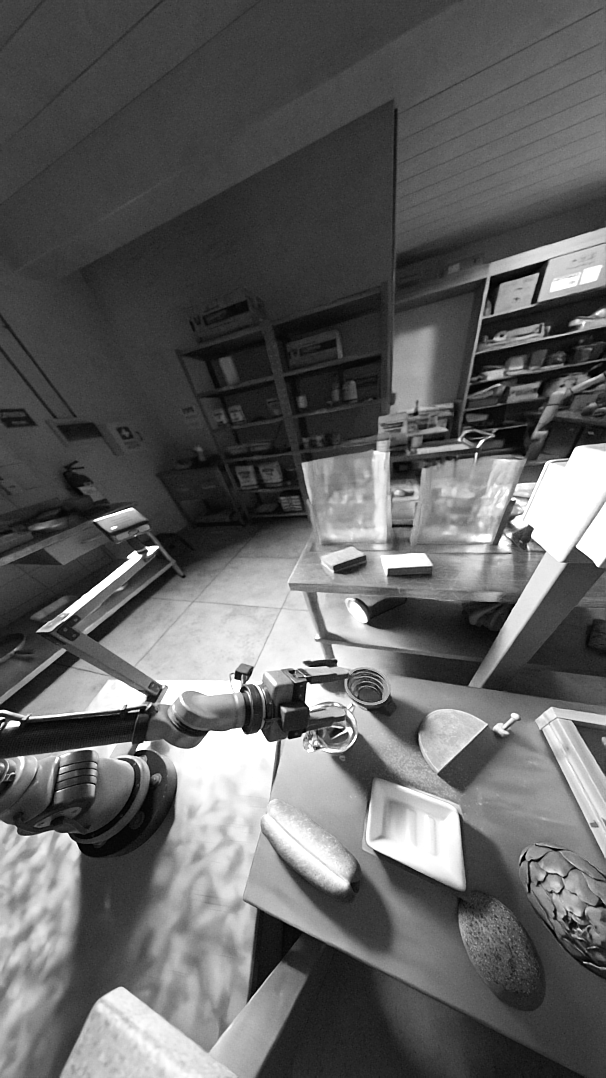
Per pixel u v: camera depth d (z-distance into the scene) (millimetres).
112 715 283
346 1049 401
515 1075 368
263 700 332
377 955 296
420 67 1003
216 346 1967
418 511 592
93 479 2127
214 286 1910
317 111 1086
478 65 1230
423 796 377
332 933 314
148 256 1881
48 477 1838
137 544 649
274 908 336
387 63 972
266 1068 199
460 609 812
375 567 609
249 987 331
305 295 1827
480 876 332
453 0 849
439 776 424
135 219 1446
